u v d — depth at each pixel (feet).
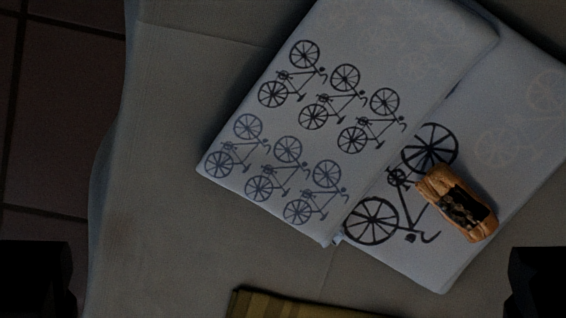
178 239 2.442
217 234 2.435
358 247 2.420
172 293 2.513
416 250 2.416
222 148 2.271
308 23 2.128
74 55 4.917
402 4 2.114
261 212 2.406
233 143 2.267
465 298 2.513
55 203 5.288
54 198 5.274
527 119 2.248
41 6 4.806
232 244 2.447
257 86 2.200
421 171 2.331
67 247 0.461
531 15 2.181
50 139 5.121
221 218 2.415
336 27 2.134
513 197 2.334
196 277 2.491
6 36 4.877
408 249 2.417
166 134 2.314
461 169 2.319
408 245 2.411
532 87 2.214
